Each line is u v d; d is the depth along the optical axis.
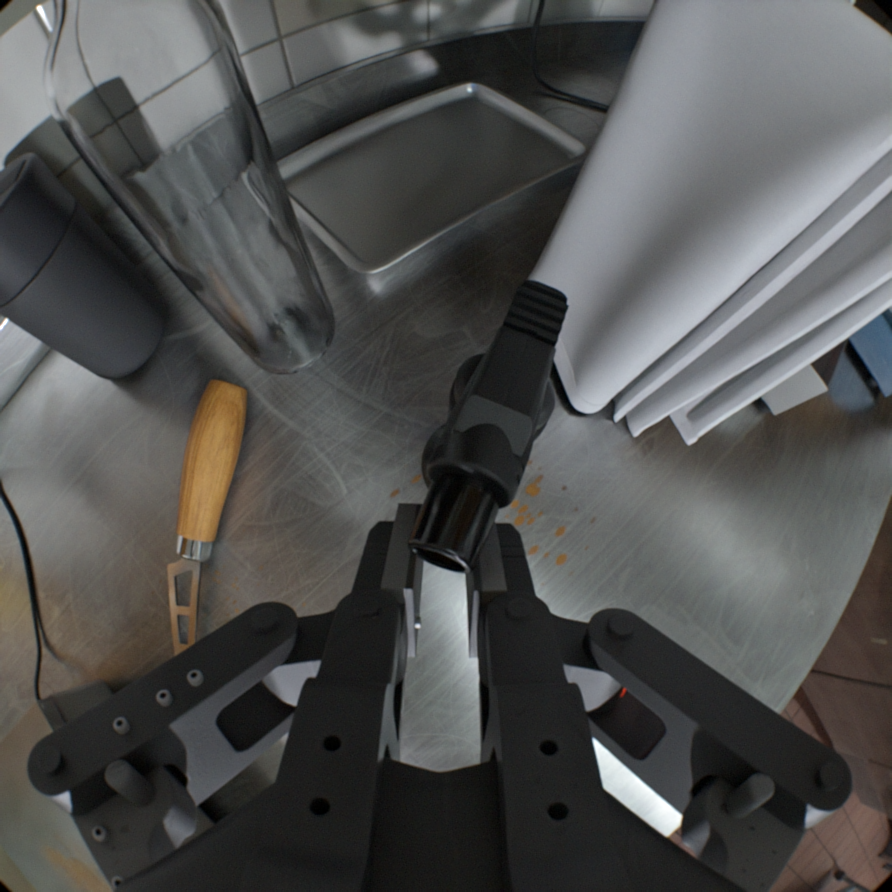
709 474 0.233
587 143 0.307
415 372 0.244
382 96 0.293
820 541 0.222
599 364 0.194
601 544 0.221
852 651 0.571
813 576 0.215
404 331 0.250
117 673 0.191
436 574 0.216
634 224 0.145
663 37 0.080
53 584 0.202
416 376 0.243
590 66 0.359
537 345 0.099
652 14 0.077
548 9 0.286
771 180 0.075
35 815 0.091
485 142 0.299
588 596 0.214
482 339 0.250
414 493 0.226
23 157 0.097
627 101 0.111
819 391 0.191
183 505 0.195
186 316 0.252
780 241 0.085
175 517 0.219
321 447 0.231
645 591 0.215
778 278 0.096
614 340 0.176
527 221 0.276
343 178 0.284
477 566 0.085
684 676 0.053
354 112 0.293
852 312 0.081
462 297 0.257
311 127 0.280
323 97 0.258
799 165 0.064
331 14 0.197
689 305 0.128
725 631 0.208
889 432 0.247
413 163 0.289
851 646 0.571
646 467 0.233
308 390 0.240
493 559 0.087
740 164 0.084
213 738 0.050
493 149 0.296
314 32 0.206
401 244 0.266
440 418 0.237
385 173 0.285
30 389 0.237
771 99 0.062
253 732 0.061
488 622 0.069
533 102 0.324
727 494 0.230
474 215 0.276
